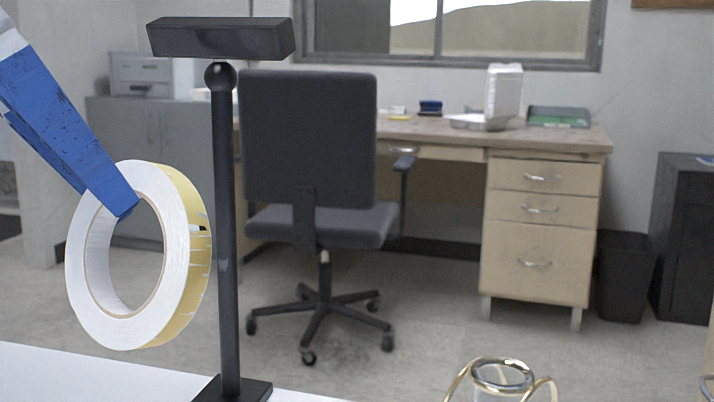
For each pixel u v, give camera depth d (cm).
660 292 245.4
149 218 307.4
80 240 41.5
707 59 262.3
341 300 233.9
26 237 289.1
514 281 232.5
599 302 247.1
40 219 284.3
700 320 243.0
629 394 194.4
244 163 196.1
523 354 218.4
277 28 46.6
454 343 225.5
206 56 50.1
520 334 233.6
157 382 61.7
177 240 36.6
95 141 36.7
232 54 49.1
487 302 242.9
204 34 49.0
